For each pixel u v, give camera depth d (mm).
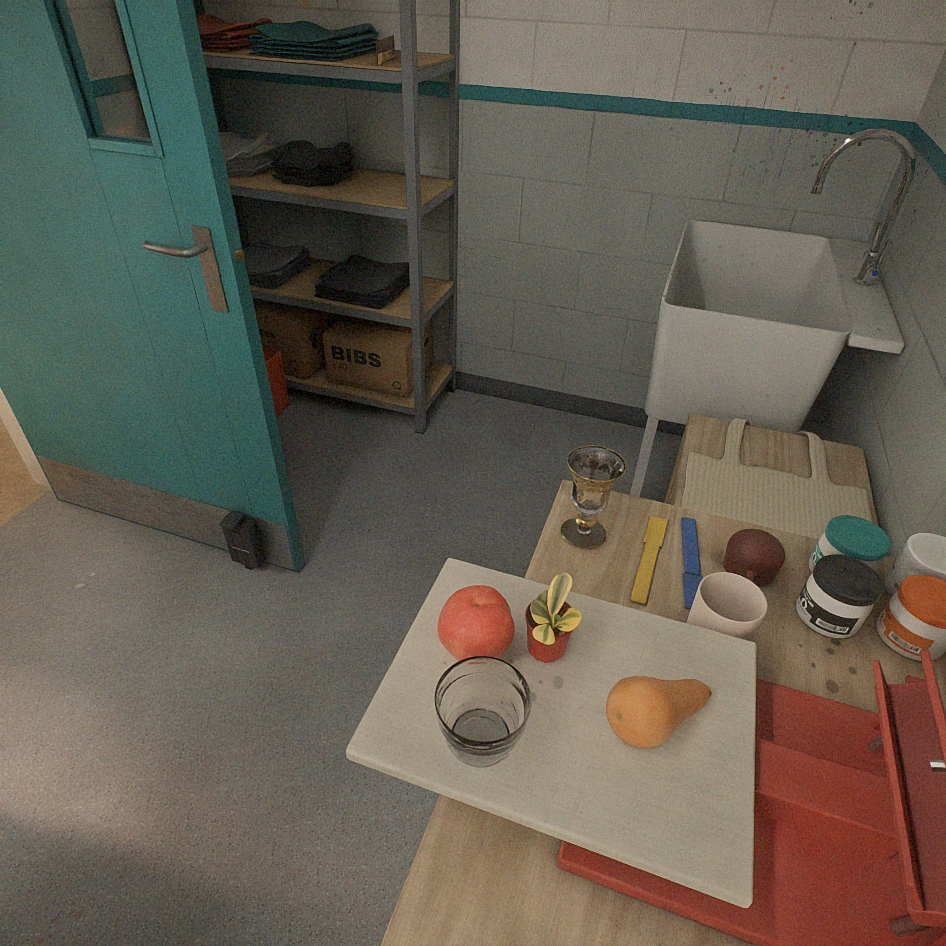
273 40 1946
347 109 2326
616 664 709
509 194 2312
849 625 820
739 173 2034
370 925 1301
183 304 1507
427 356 2729
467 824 652
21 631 1832
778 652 823
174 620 1874
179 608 1908
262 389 1602
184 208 1346
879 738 693
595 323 2493
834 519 904
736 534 914
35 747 1570
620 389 2626
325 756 1570
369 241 2611
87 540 2115
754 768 623
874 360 1661
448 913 591
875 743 696
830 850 622
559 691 681
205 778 1522
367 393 2627
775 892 593
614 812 587
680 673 702
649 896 591
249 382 1586
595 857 613
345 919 1308
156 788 1501
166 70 1180
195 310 1505
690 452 1483
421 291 2256
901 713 638
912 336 1438
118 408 1824
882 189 1933
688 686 646
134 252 1463
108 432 1908
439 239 2504
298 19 2201
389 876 1370
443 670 698
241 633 1844
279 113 2420
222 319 1494
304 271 2621
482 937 578
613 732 647
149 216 1389
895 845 600
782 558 885
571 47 1985
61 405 1907
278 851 1403
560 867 617
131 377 1725
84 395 1841
